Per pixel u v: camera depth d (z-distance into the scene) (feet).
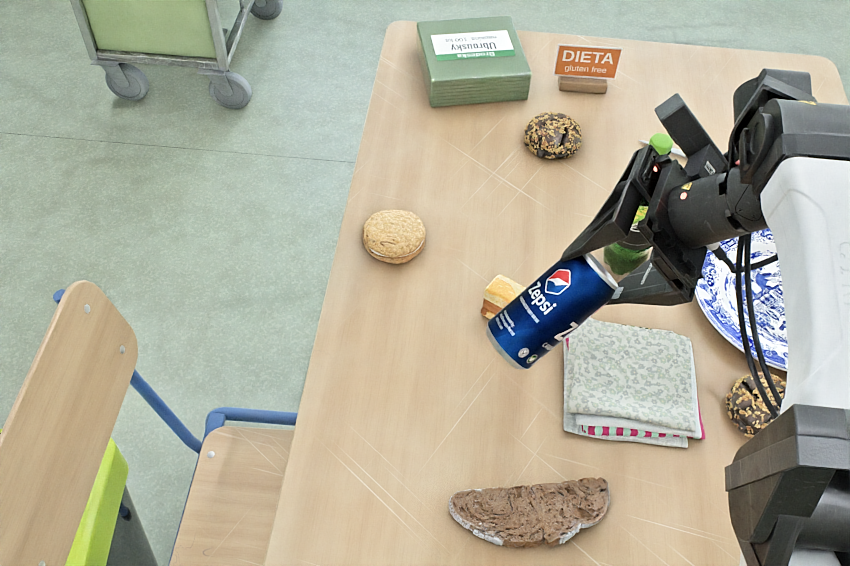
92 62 7.830
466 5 9.491
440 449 3.211
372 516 3.034
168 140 7.930
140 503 5.650
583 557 2.961
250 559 3.913
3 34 8.903
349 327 3.562
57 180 7.554
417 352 3.491
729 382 3.441
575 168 4.222
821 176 1.835
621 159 4.274
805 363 1.697
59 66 8.588
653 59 4.816
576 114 4.488
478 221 3.972
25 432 3.004
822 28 9.404
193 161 7.760
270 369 6.351
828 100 4.624
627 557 2.965
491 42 4.560
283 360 6.406
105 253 7.028
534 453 3.212
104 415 3.471
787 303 1.846
